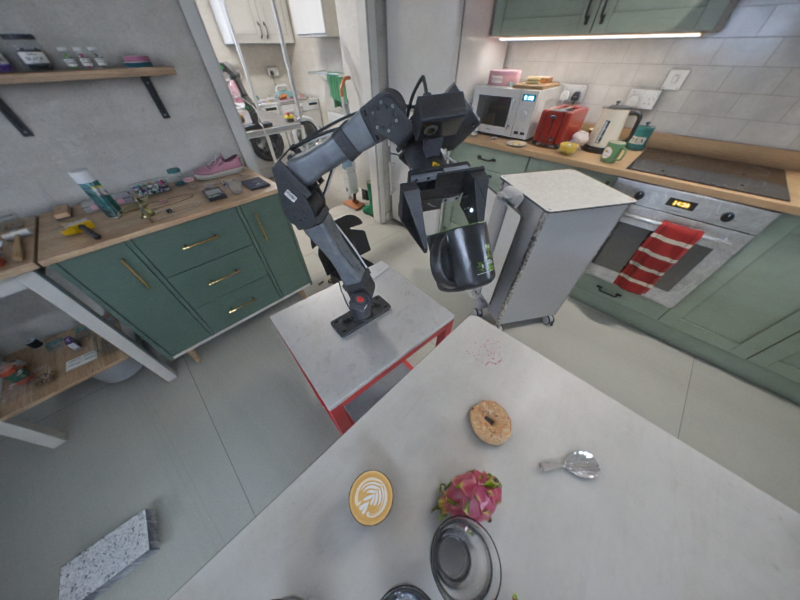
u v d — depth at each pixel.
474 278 0.350
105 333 1.137
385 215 2.714
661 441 0.543
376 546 0.433
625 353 1.570
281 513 0.465
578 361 1.534
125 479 1.133
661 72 1.416
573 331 1.694
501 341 0.729
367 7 1.622
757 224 1.091
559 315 1.794
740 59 1.234
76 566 0.903
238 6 2.832
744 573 0.407
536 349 1.596
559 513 0.461
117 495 1.093
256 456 1.192
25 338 1.299
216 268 1.302
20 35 0.855
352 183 2.814
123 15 1.034
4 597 0.892
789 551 0.424
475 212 0.397
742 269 1.204
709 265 1.259
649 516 0.457
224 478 1.133
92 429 1.283
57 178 1.121
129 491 1.102
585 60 1.595
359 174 2.941
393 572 0.411
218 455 1.197
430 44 1.582
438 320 0.781
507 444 0.542
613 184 1.376
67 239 0.972
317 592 0.397
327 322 0.779
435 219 2.308
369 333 0.748
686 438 1.231
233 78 2.113
